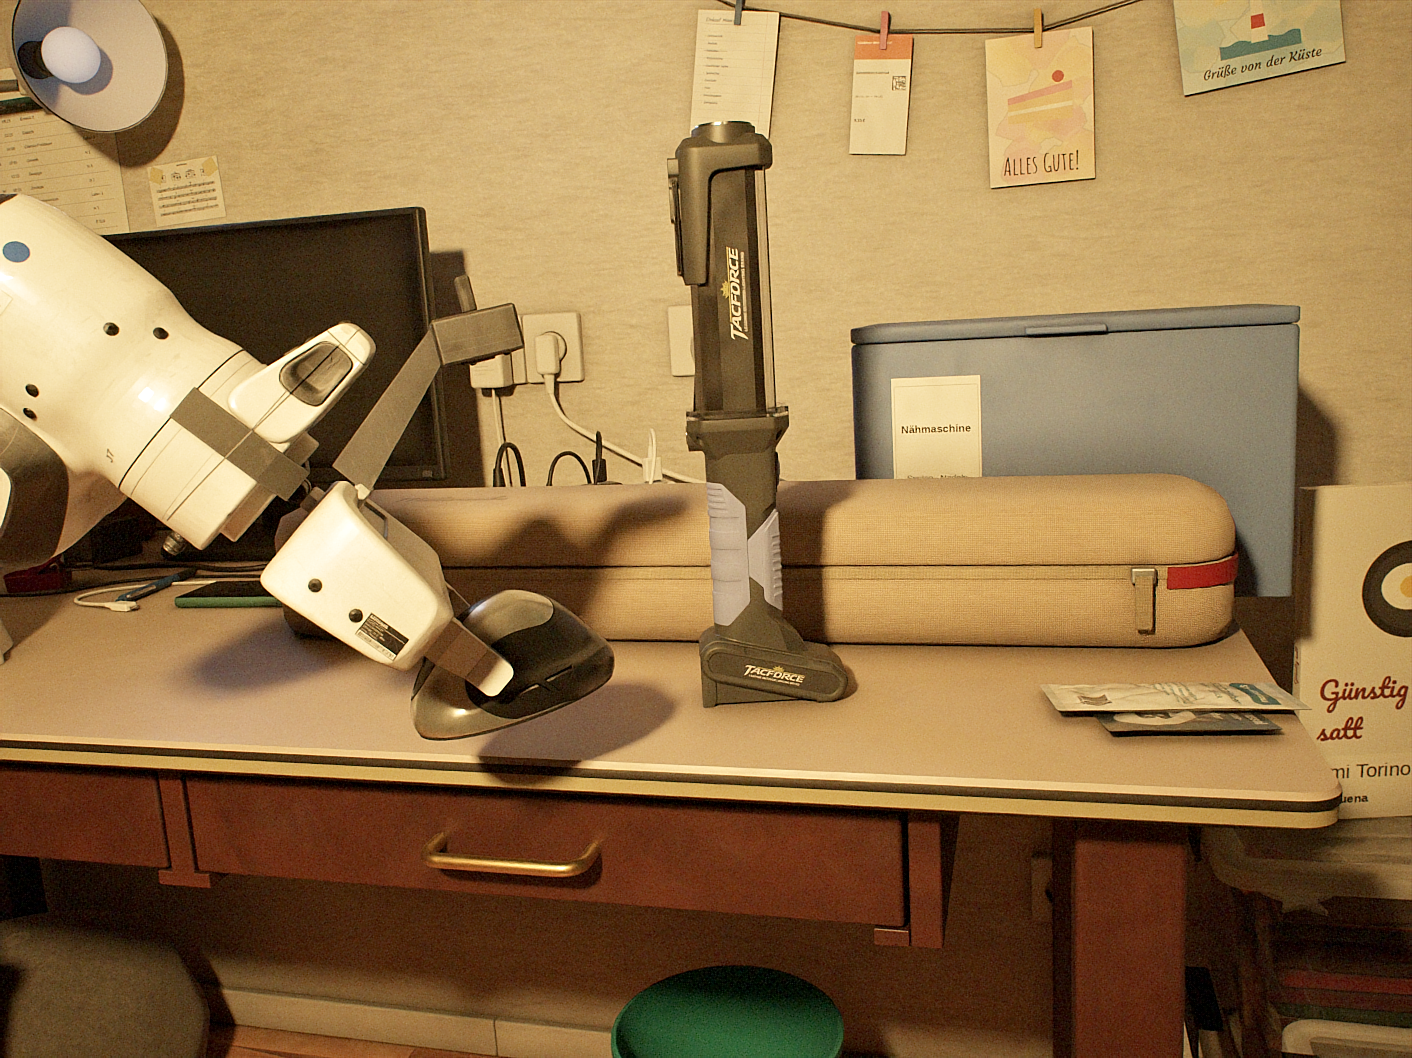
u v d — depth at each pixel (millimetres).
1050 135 1232
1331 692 1075
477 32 1378
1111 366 917
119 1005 1427
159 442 529
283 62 1447
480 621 600
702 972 1312
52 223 528
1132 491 821
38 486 544
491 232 1419
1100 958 658
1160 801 584
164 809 783
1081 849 650
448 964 1629
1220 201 1210
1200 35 1178
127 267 542
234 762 726
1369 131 1164
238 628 1014
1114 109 1220
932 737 668
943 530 816
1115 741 646
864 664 810
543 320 1409
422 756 690
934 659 812
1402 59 1146
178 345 540
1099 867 649
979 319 1037
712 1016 1320
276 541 962
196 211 1515
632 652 872
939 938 659
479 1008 1630
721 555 732
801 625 851
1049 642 814
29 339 512
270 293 1314
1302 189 1189
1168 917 644
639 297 1386
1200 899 1347
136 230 1544
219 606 1094
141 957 1499
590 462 1440
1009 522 806
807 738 678
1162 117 1210
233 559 1319
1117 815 592
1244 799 573
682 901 696
